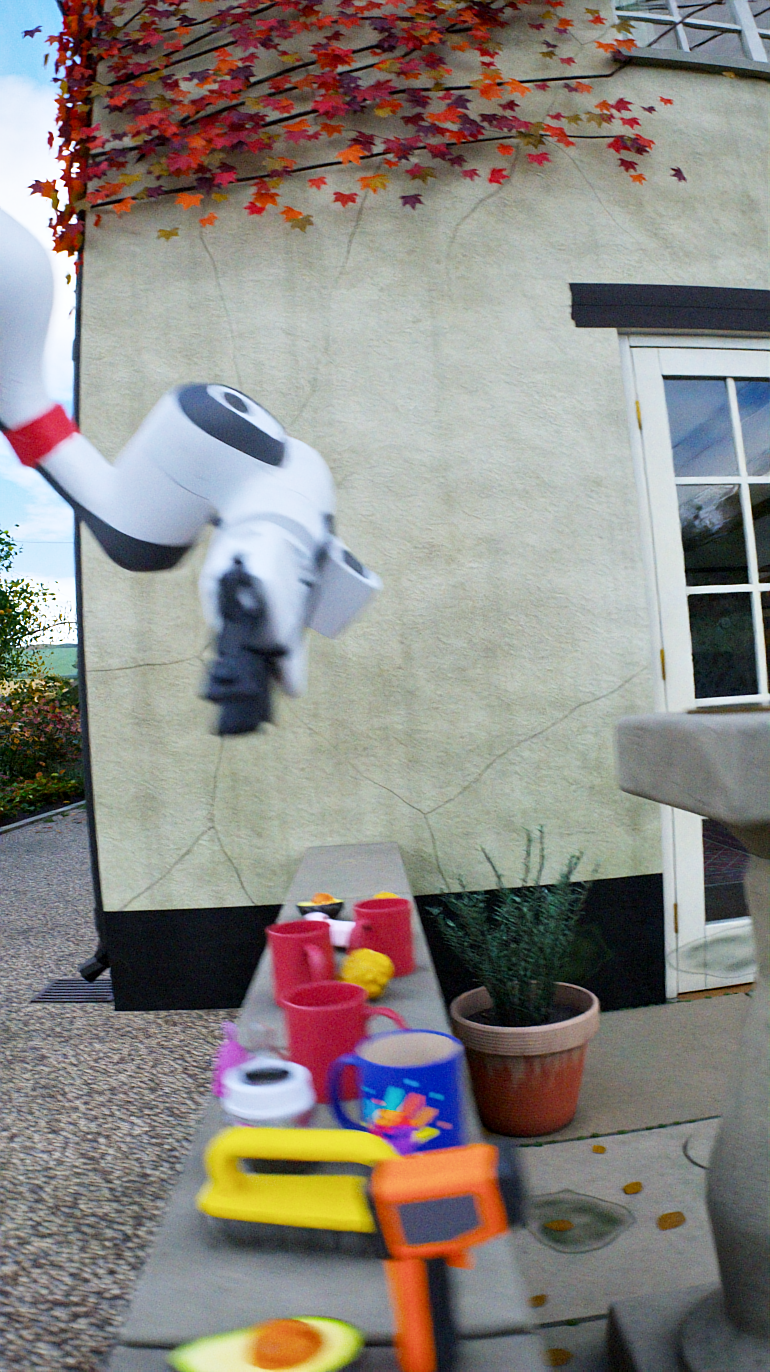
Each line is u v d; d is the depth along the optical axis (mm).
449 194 2529
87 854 5558
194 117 2514
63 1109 1735
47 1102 1768
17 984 2679
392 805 2462
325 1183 569
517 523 2499
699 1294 992
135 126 2407
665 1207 1384
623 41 2472
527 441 2508
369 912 1184
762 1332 779
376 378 2501
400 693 2473
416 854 2459
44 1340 944
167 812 2442
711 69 2566
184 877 2437
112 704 2447
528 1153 1658
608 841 2477
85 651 2450
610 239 2540
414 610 2482
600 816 2479
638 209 2547
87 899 4081
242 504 686
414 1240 395
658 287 2537
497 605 2489
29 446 712
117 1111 1734
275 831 2450
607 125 2556
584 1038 1716
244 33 2421
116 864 2432
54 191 2457
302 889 1841
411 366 2505
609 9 2577
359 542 2483
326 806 2456
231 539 624
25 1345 927
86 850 5743
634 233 2543
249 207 2400
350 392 2497
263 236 2506
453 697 2477
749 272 2552
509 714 2480
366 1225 519
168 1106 1764
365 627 2476
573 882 2469
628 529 2509
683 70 2575
